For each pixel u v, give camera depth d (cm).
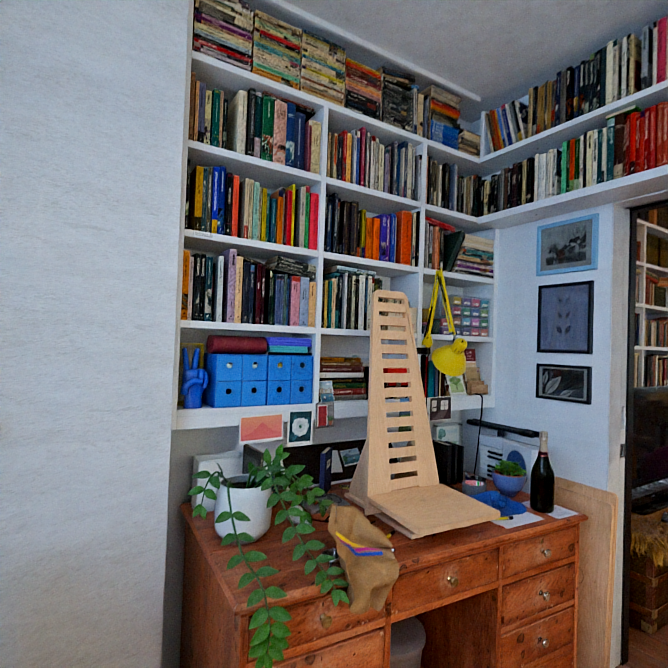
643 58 169.2
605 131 179.4
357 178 192.4
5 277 117.1
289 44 174.9
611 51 178.8
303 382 177.9
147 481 138.1
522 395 226.0
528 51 197.1
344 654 120.7
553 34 186.0
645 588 219.9
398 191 206.8
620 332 195.2
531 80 218.2
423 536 145.6
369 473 162.1
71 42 125.7
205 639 135.1
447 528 138.4
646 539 218.6
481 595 155.9
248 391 165.4
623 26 180.1
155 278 139.3
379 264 197.8
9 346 117.6
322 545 122.4
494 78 217.6
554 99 198.8
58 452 124.2
